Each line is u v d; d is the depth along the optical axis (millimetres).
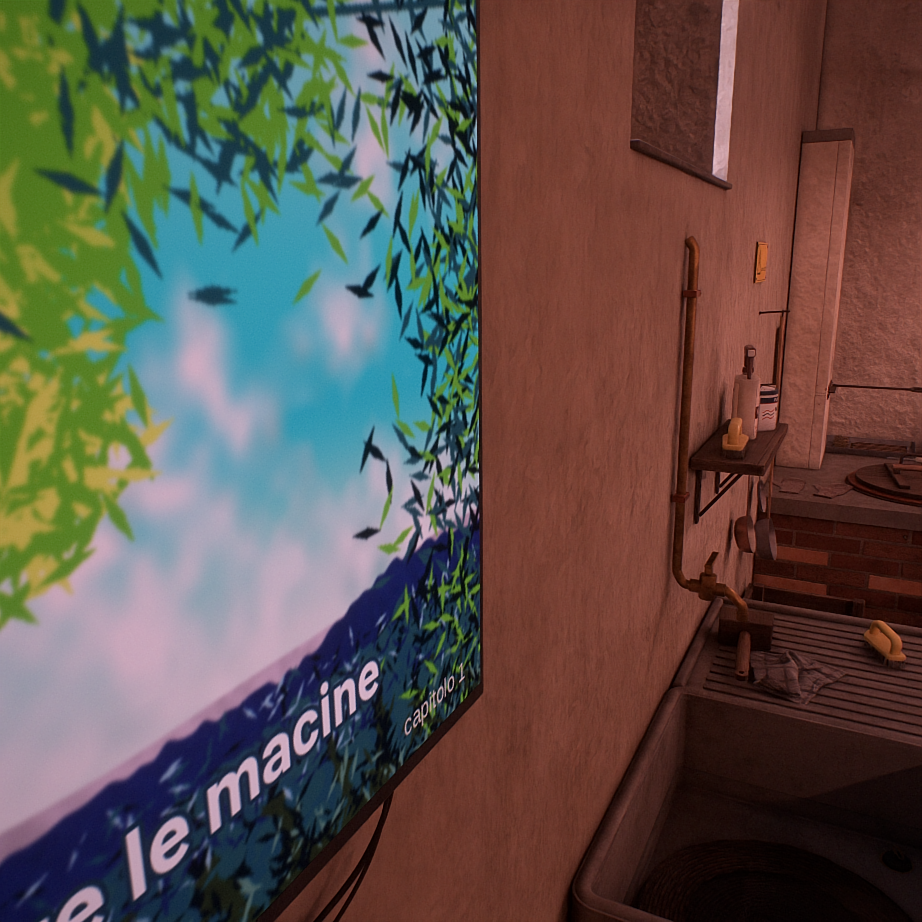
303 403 469
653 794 1752
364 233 507
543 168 957
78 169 324
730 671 2079
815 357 3692
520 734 1075
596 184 1134
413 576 608
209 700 423
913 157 3976
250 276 419
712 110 2014
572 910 1351
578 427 1170
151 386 368
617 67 1164
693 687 2014
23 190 304
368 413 531
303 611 489
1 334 302
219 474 413
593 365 1205
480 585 724
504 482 946
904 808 1775
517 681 1045
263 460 442
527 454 1002
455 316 628
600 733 1450
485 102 805
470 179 628
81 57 321
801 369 3730
